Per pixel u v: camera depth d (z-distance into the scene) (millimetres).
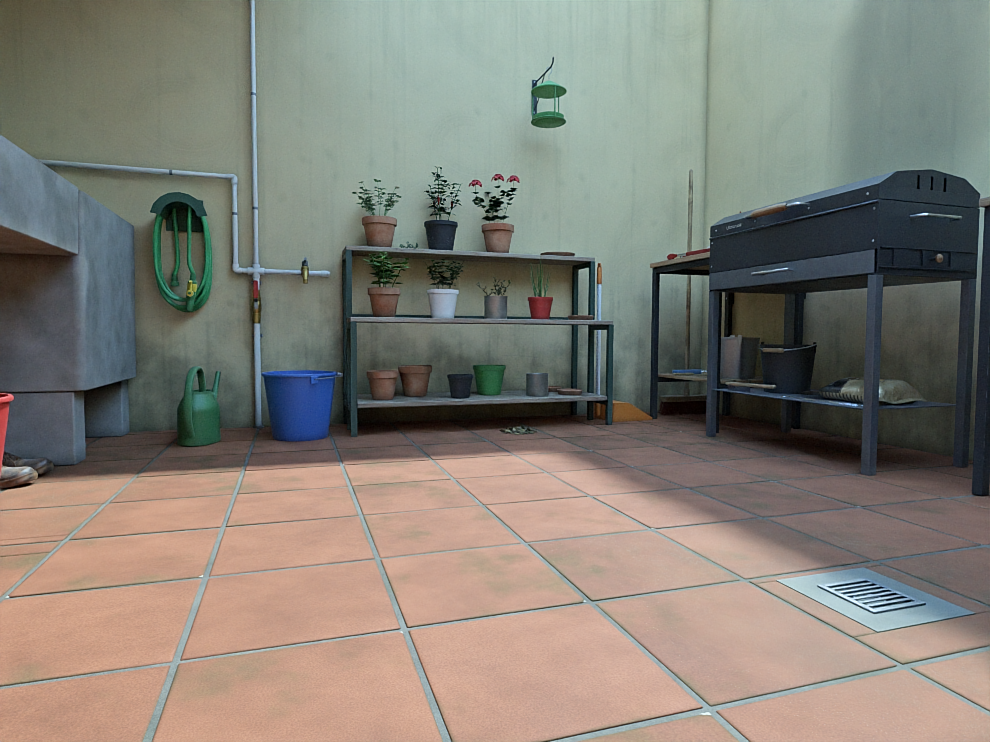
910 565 1171
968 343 2026
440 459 2153
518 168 3210
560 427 2905
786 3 2966
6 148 1458
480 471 1960
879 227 1882
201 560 1178
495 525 1403
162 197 2571
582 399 2932
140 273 2695
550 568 1151
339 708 713
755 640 877
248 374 2853
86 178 2615
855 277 1983
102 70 2613
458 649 848
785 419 2776
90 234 2065
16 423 1958
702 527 1397
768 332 3103
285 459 2131
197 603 993
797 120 2910
